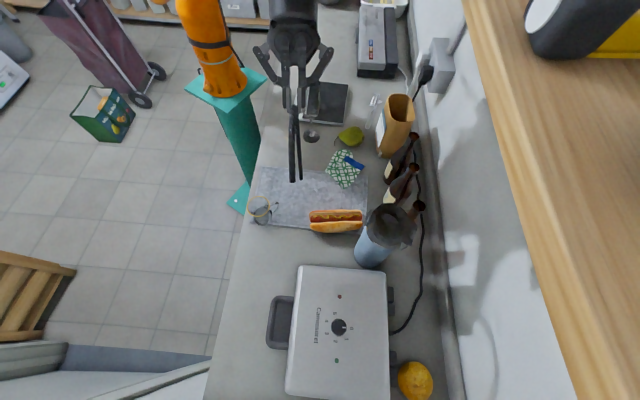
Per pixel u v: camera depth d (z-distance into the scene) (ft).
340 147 2.906
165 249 5.428
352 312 1.801
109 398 1.786
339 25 3.914
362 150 2.887
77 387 3.413
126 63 6.555
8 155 6.474
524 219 0.452
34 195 5.994
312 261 2.347
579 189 0.419
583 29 0.490
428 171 2.615
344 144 2.924
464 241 1.942
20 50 7.774
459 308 1.935
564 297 0.372
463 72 2.173
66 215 5.775
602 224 0.393
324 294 1.855
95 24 5.692
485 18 0.631
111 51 6.116
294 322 1.780
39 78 7.657
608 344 0.325
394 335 2.080
